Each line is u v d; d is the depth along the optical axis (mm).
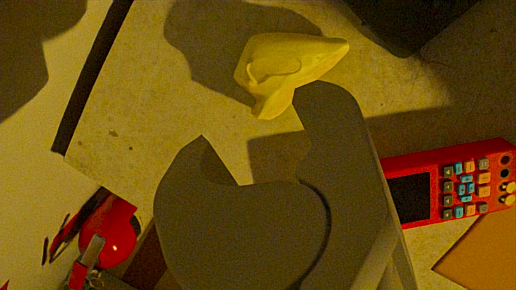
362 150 100
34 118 272
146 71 299
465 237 331
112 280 1472
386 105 292
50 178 390
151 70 299
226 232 101
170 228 115
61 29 235
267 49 254
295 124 305
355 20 271
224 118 309
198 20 281
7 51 189
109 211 646
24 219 371
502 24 259
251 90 267
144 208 349
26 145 283
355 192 89
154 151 325
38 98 260
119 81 304
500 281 348
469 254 338
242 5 274
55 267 699
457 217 289
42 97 266
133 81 303
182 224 114
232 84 297
